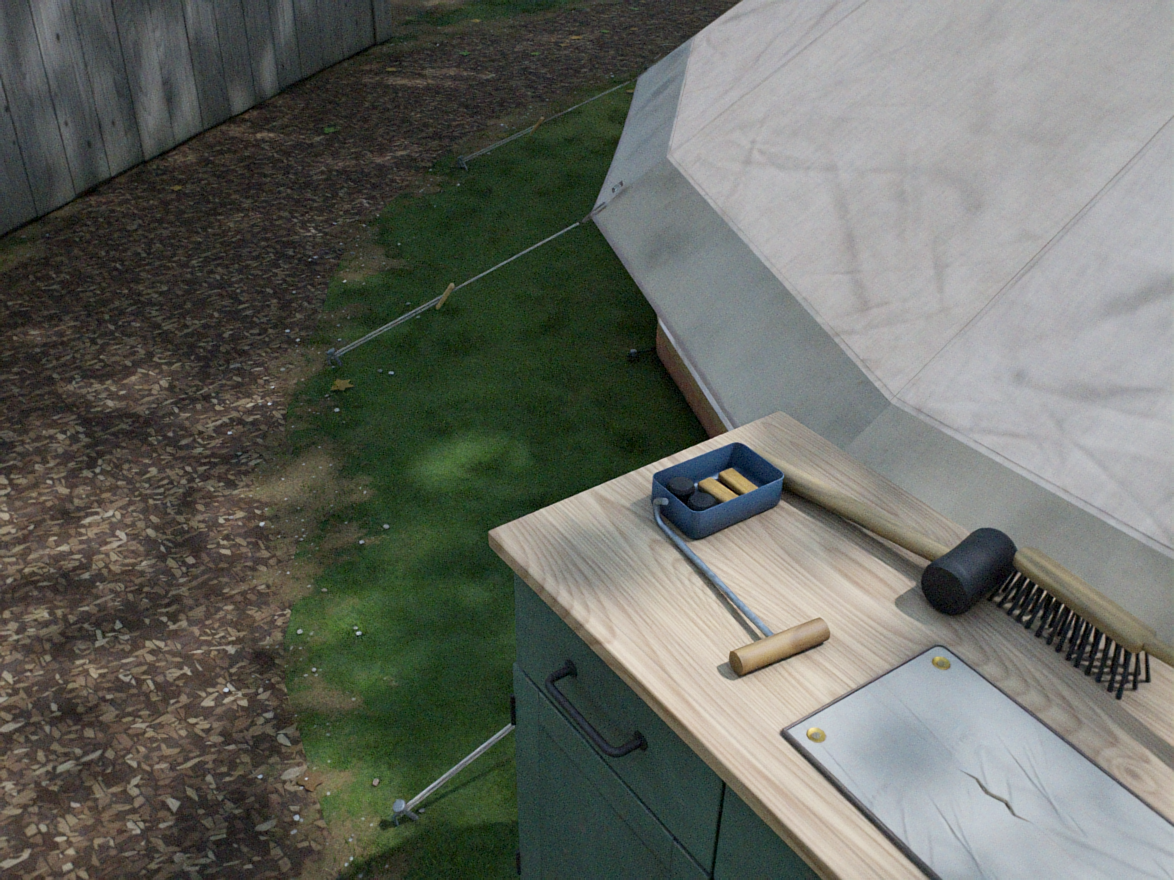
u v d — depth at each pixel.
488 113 4.788
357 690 2.032
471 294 3.361
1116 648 1.027
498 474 2.597
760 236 2.289
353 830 1.778
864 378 1.869
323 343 3.096
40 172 3.720
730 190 2.462
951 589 1.085
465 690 2.037
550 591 1.127
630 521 1.223
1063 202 1.811
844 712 0.993
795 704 1.006
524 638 1.256
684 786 1.053
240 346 3.072
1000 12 2.243
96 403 2.818
